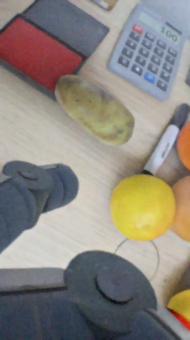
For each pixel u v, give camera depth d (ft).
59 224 0.858
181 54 1.143
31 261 0.801
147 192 0.757
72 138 0.918
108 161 0.963
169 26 1.127
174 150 1.097
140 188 0.769
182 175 1.097
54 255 0.835
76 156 0.915
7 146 0.822
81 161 0.920
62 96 0.762
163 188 0.778
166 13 1.176
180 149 0.984
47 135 0.882
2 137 0.819
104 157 0.958
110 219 0.934
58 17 0.951
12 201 0.176
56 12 0.951
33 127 0.866
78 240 0.876
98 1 1.020
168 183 1.060
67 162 0.899
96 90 0.787
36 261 0.808
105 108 0.774
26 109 0.864
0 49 0.804
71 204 0.884
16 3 0.894
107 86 1.006
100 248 0.904
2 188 0.178
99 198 0.928
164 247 1.012
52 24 0.936
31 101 0.874
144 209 0.742
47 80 0.860
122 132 0.836
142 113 1.056
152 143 1.055
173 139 1.036
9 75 0.852
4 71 0.846
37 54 0.857
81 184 0.908
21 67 0.828
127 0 1.131
